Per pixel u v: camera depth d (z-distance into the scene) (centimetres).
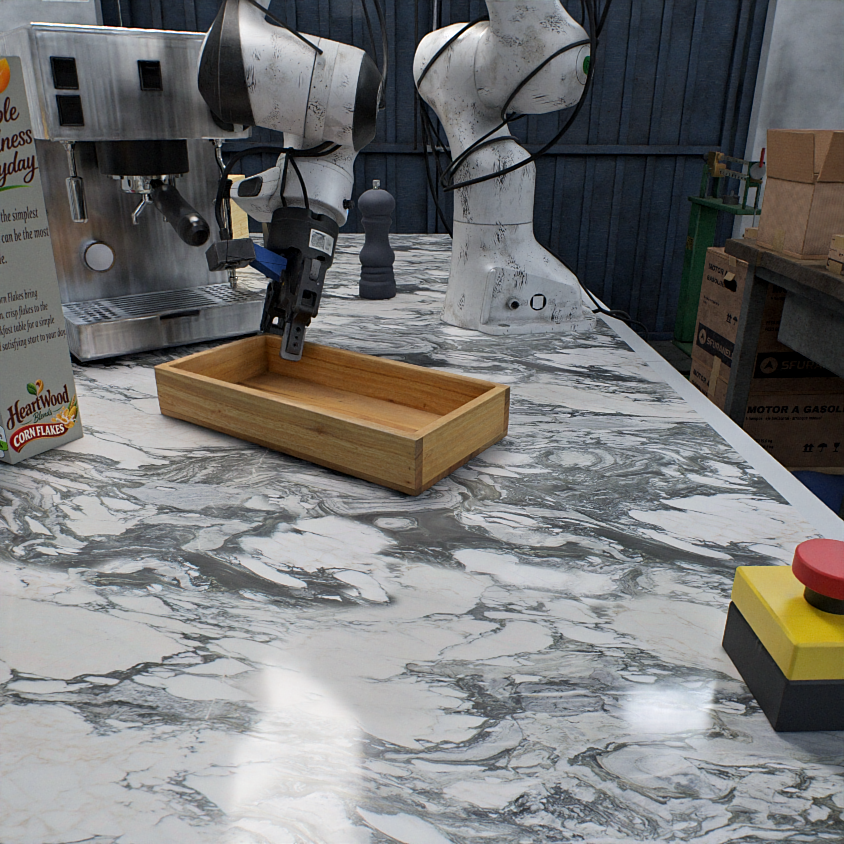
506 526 56.7
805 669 36.5
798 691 37.0
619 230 394.2
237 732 37.8
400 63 360.2
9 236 61.3
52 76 79.4
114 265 99.5
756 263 192.2
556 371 90.3
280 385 81.7
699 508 59.5
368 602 47.8
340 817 33.3
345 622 46.0
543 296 106.5
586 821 33.3
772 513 58.9
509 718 38.8
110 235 98.1
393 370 75.7
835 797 34.5
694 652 43.7
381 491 61.7
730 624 42.9
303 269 79.0
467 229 104.4
